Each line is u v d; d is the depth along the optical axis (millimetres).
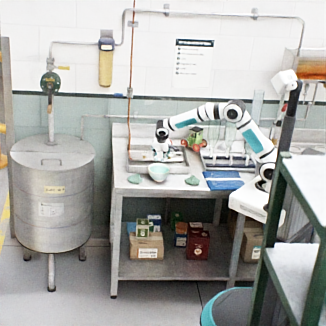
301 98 4008
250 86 3935
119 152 3786
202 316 3441
